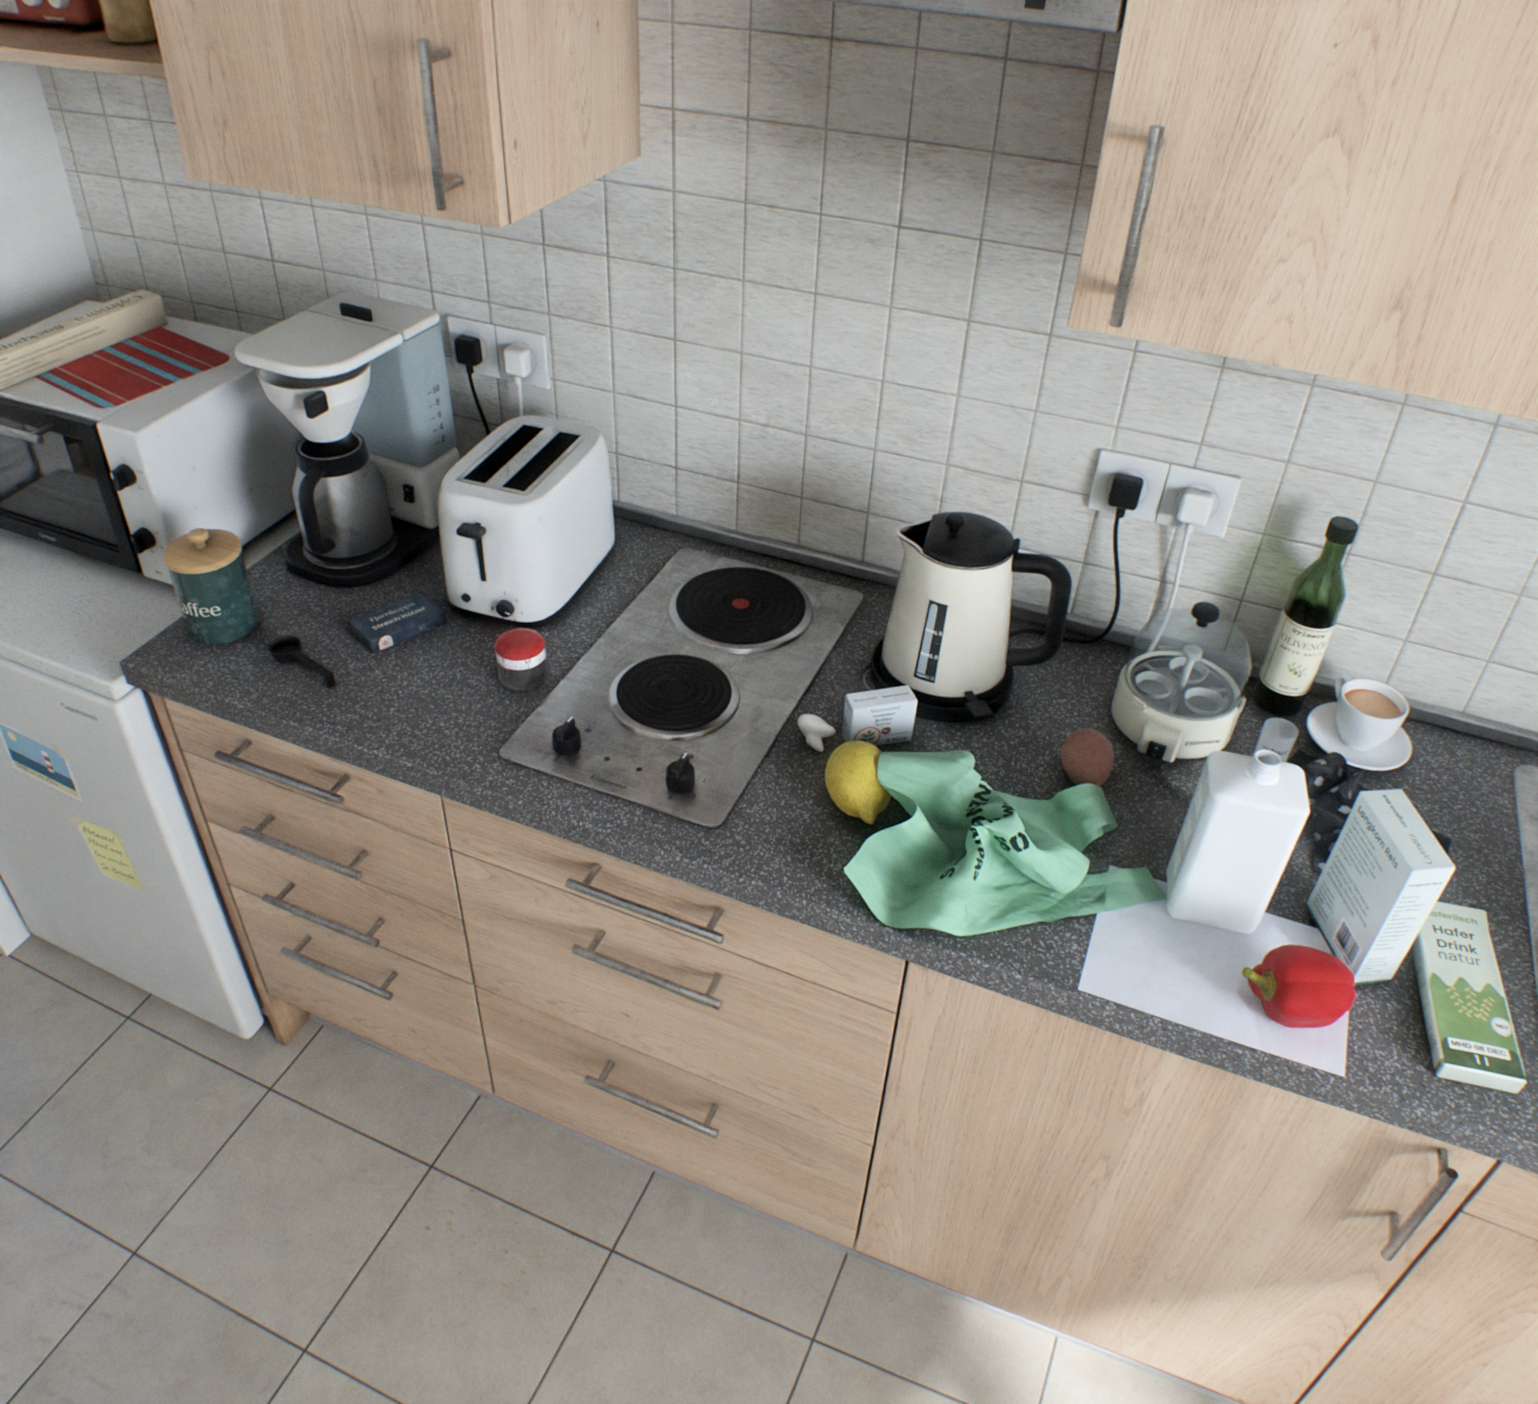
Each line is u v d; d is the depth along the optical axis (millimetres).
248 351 1513
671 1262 1819
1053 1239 1475
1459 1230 1176
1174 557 1522
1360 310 977
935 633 1418
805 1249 1839
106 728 1640
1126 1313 1508
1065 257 1369
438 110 1225
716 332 1610
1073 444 1493
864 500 1663
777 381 1613
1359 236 945
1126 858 1297
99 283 2049
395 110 1245
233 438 1737
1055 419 1484
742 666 1544
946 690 1454
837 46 1340
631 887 1417
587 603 1659
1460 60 850
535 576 1556
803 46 1355
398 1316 1738
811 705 1492
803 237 1485
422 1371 1676
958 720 1468
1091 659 1580
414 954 1725
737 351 1613
